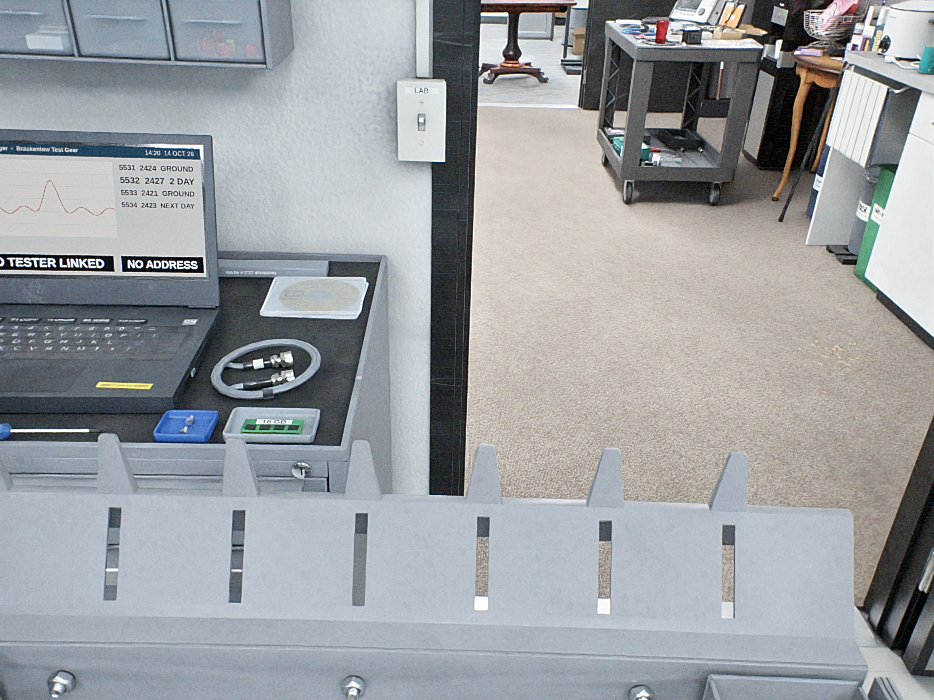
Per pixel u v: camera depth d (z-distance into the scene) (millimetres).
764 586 519
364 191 1296
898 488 2317
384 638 506
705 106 6425
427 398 1491
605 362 2915
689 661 497
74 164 1076
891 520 2194
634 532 520
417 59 1186
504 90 7237
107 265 1102
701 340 3085
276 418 923
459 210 1306
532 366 2875
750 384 2804
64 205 1085
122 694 518
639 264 3738
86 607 518
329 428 913
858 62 3473
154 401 920
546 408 2634
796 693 492
